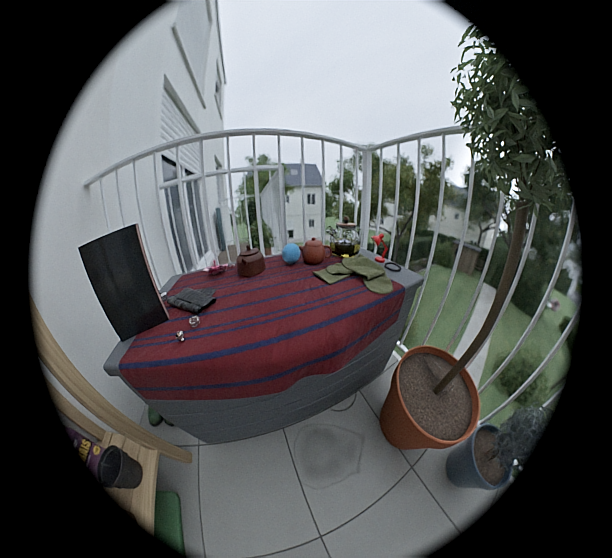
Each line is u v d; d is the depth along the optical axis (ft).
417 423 0.757
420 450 0.899
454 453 0.592
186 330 0.747
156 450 0.501
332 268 1.472
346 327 0.846
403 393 1.038
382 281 1.209
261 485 0.806
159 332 0.687
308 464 1.053
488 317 0.544
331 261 1.730
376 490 0.681
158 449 0.526
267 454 1.137
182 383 0.562
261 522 0.447
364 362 1.446
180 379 0.552
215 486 0.671
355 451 1.132
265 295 1.128
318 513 0.564
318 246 1.585
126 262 0.516
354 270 1.343
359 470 0.925
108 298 0.436
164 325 0.752
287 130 1.530
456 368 0.757
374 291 1.099
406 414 0.810
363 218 2.579
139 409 1.007
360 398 1.757
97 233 0.840
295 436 1.360
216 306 0.992
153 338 0.632
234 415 0.958
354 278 1.333
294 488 0.809
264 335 0.763
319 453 1.164
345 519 0.477
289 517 0.527
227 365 0.630
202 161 1.318
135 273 0.575
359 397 1.773
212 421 0.907
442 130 0.859
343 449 1.178
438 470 0.592
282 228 2.081
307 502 0.674
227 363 0.632
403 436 0.849
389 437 1.093
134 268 0.565
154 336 0.648
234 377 0.637
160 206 1.263
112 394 0.657
